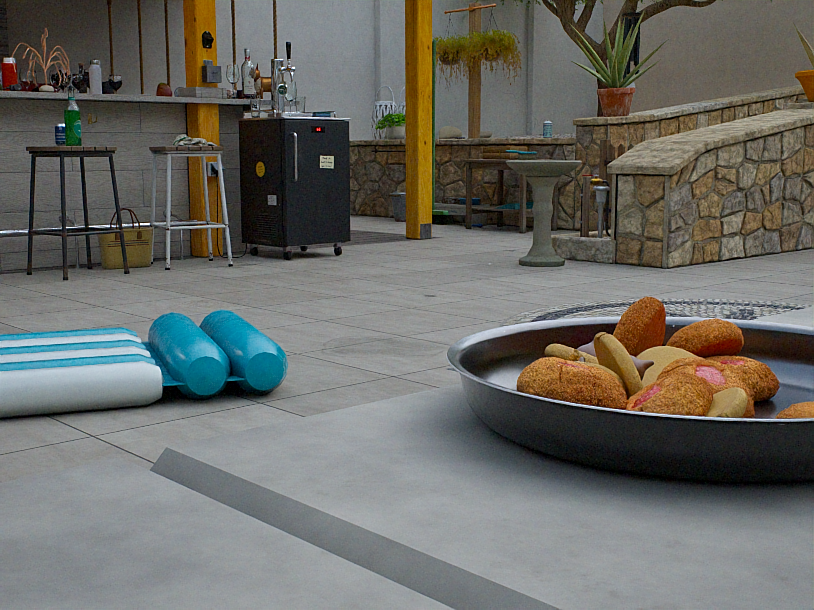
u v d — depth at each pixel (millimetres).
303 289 4742
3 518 440
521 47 12750
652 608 353
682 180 5493
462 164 8882
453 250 6542
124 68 9268
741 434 460
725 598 360
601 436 482
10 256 5522
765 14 12079
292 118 5842
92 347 2822
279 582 374
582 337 713
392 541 414
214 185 6158
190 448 543
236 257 6129
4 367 2551
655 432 469
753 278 5101
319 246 6838
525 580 376
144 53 9382
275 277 5188
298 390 2758
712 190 5720
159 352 2859
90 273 5376
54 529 427
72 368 2513
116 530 426
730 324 658
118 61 9222
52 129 5600
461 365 601
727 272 5350
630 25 10690
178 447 544
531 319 3882
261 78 6391
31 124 5520
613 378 518
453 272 5379
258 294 4583
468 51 9961
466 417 604
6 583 374
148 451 2204
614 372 571
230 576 380
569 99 13478
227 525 431
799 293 4571
